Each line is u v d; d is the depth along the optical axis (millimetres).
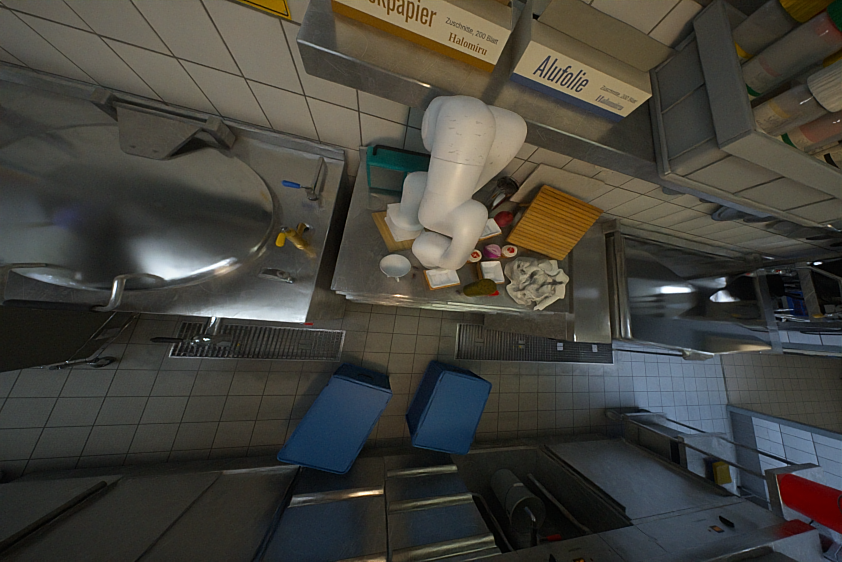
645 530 896
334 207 702
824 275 1049
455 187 277
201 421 1192
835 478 1720
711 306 988
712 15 343
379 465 1161
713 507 1048
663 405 2070
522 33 317
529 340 1823
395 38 292
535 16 322
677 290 955
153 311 533
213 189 572
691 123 354
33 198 473
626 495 1084
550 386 1792
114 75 546
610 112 373
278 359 1337
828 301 1111
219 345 1291
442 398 1240
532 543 917
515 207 890
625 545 826
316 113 609
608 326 895
